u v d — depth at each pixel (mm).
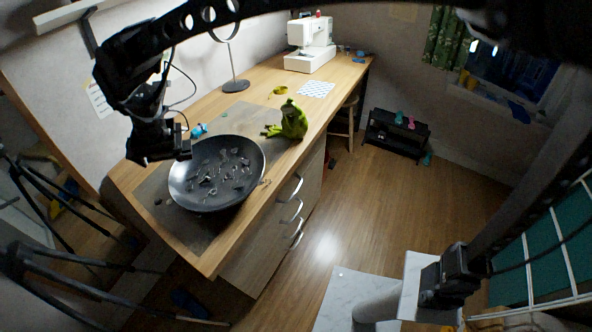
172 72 750
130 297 788
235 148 617
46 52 290
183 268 1051
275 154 633
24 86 265
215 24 127
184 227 460
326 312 886
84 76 427
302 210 1041
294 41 968
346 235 1212
